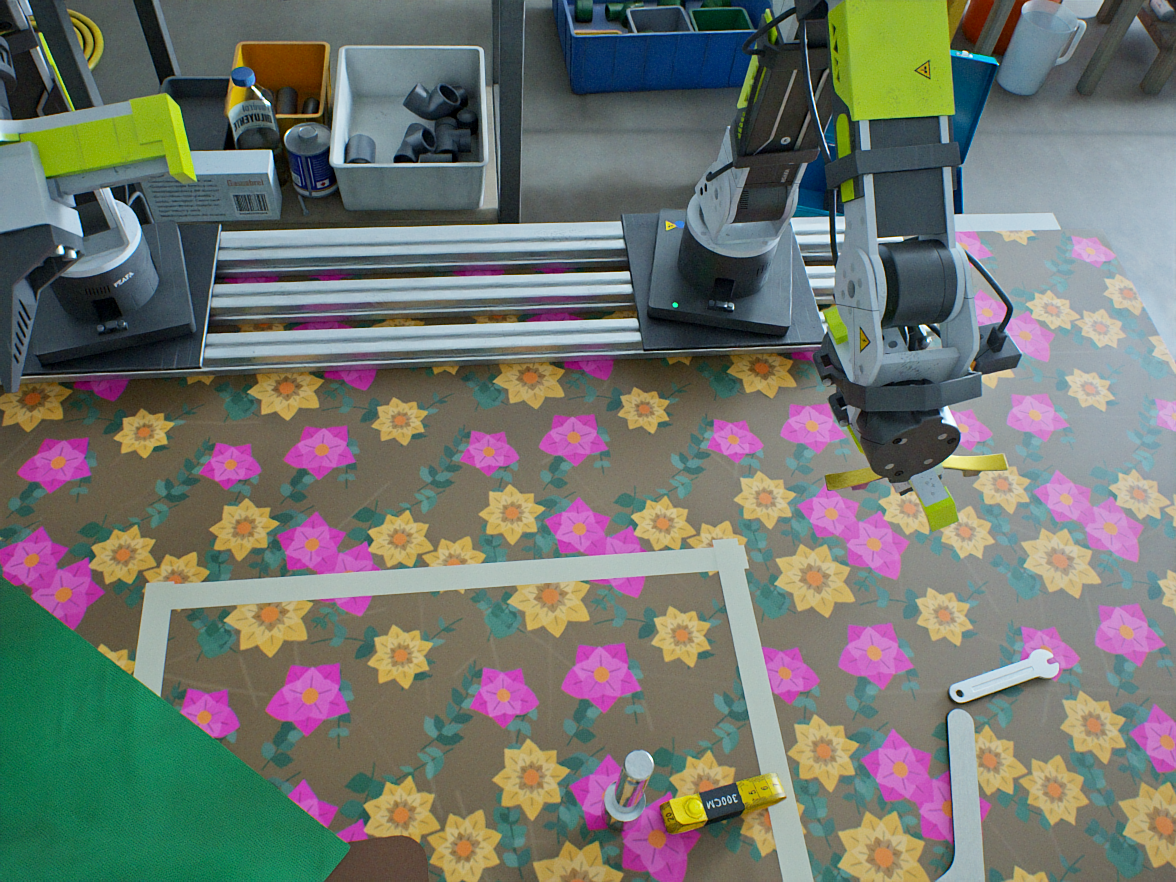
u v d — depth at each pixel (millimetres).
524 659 836
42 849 725
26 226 387
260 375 980
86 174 404
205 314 971
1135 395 1044
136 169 407
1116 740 831
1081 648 877
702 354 1028
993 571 914
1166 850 783
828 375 712
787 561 905
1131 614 899
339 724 795
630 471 948
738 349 1027
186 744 776
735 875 752
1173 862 778
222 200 1797
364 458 935
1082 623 891
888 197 640
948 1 2363
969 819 784
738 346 999
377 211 1877
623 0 2662
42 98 695
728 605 876
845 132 642
